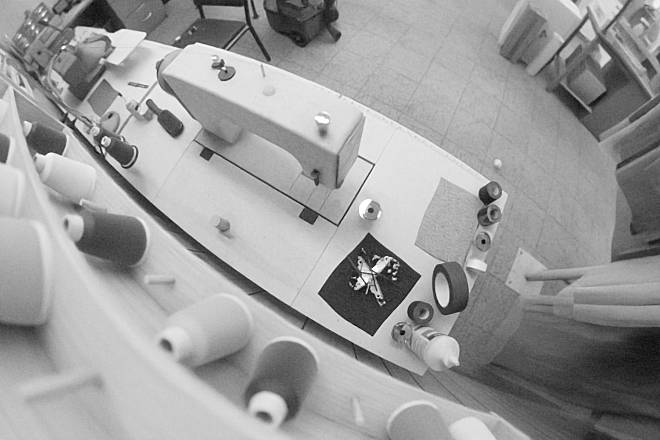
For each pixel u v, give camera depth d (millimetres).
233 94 399
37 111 224
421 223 633
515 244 1379
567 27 1076
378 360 676
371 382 235
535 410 790
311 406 229
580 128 1586
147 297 244
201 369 194
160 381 73
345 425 224
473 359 1244
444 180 656
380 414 227
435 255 617
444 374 936
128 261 235
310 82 718
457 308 496
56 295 77
